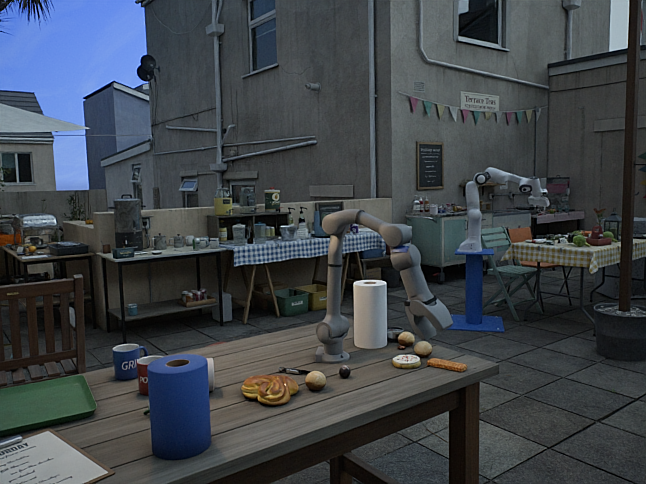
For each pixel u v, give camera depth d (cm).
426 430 293.2
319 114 824.3
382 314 191.5
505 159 852.5
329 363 176.9
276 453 124.0
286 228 541.2
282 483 244.6
